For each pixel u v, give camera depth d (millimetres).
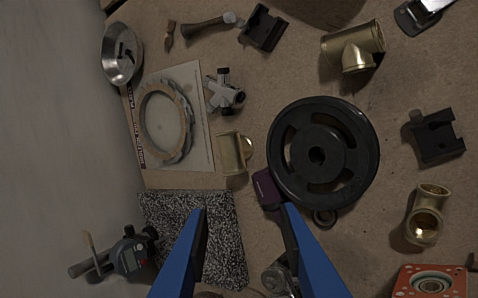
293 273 95
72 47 532
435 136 272
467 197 273
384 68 296
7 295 403
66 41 524
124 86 567
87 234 414
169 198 508
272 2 351
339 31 314
